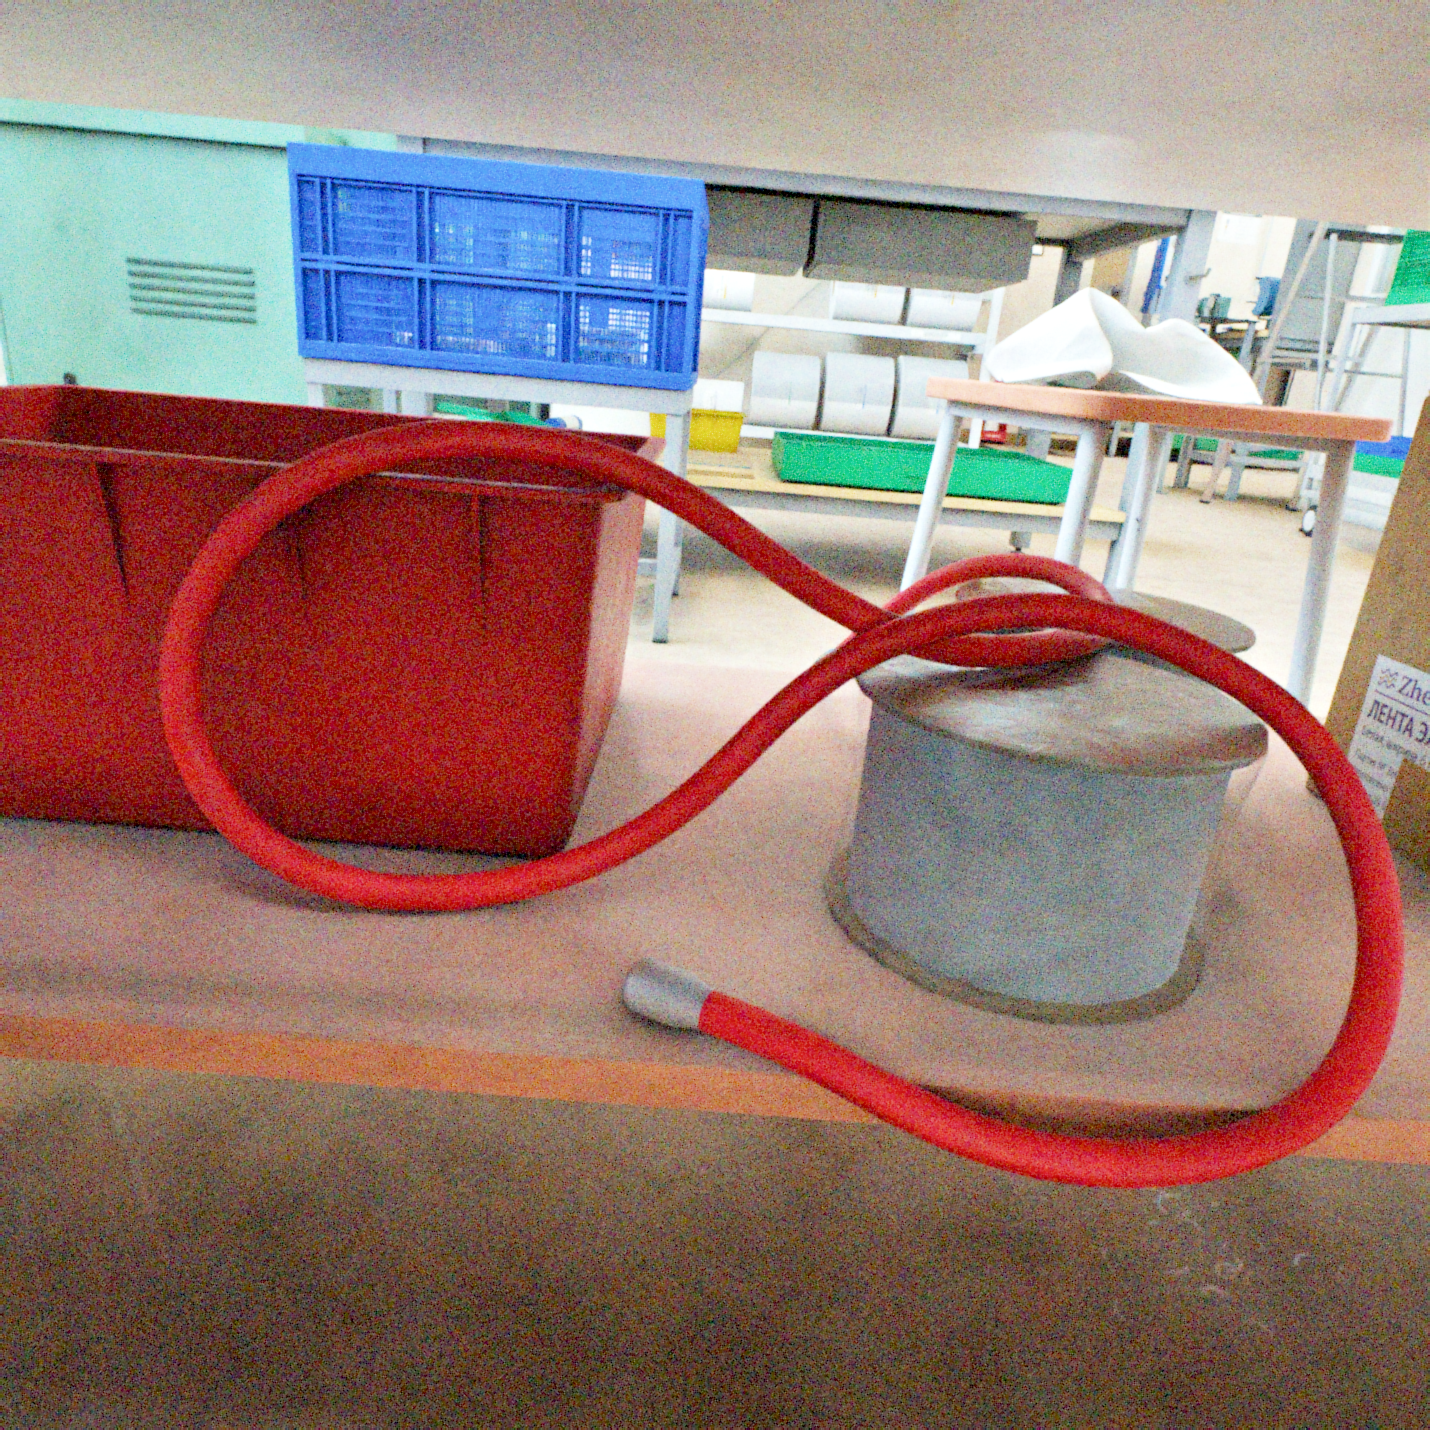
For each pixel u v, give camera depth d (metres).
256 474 0.377
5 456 0.384
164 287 2.091
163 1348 0.475
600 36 0.420
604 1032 0.347
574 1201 0.576
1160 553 3.142
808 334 4.212
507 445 0.378
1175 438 7.427
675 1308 0.517
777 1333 0.509
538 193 1.454
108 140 2.003
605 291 1.498
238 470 0.377
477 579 0.397
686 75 0.467
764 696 0.708
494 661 0.415
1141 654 0.510
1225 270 7.574
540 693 0.420
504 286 1.505
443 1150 0.604
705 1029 0.339
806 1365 0.494
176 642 0.366
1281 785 0.628
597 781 0.546
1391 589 0.562
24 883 0.404
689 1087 0.336
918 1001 0.379
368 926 0.395
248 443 0.652
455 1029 0.341
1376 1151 0.342
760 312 4.185
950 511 2.096
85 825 0.452
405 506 0.389
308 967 0.367
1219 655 0.391
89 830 0.448
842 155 0.612
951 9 0.353
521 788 0.439
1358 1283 0.569
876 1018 0.367
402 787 0.439
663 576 1.651
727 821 0.512
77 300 2.105
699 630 1.793
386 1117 0.625
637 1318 0.510
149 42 0.494
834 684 0.404
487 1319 0.503
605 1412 0.464
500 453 0.380
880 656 0.401
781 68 0.442
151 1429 0.440
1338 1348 0.528
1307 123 0.454
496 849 0.452
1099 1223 0.594
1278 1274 0.570
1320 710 1.648
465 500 0.388
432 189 1.456
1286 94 0.415
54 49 0.525
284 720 0.427
